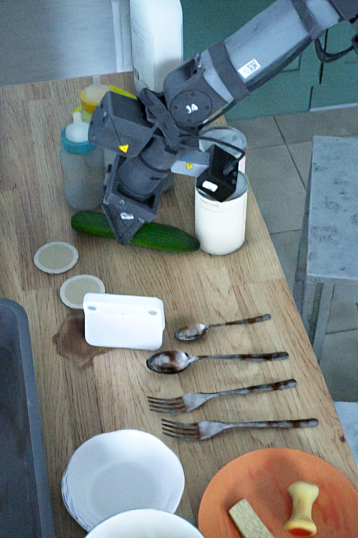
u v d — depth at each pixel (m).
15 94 1.568
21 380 1.099
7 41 2.415
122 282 1.255
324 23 1.032
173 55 1.465
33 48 2.446
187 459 1.057
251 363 1.154
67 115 1.524
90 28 2.434
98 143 1.120
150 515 0.915
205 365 1.152
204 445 1.070
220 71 1.062
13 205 1.369
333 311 2.399
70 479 1.004
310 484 0.990
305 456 1.034
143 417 1.099
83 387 1.131
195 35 2.640
